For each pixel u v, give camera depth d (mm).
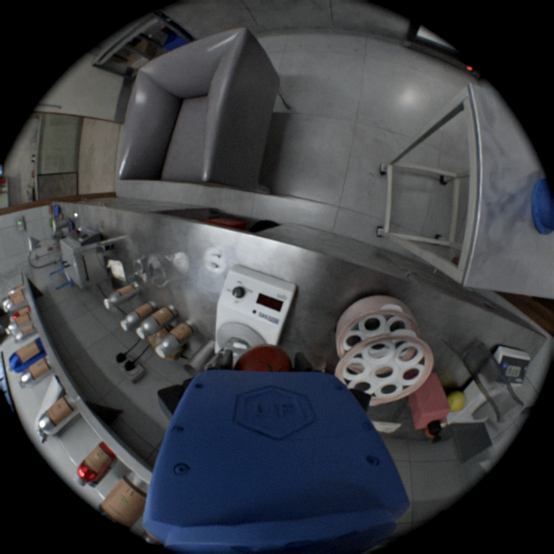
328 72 750
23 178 1153
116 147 1515
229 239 410
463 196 754
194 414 64
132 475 190
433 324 315
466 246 243
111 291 744
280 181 1155
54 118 1041
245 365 159
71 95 603
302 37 651
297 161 1071
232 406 73
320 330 414
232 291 376
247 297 386
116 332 733
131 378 526
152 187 1520
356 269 341
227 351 170
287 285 385
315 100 869
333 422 64
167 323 529
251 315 380
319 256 358
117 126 1408
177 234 458
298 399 84
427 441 434
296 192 1149
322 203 1121
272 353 169
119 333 735
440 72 452
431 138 711
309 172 1074
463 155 654
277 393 89
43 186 1441
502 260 195
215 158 546
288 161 1088
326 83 793
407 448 427
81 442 250
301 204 1167
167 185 1454
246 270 408
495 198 170
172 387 108
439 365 336
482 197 184
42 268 938
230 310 392
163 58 398
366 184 985
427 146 744
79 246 524
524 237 155
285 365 167
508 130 101
